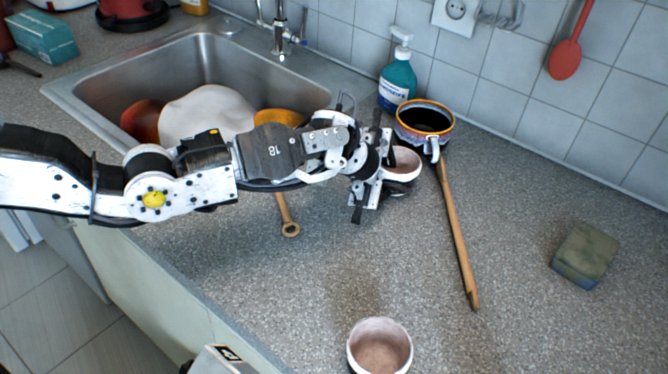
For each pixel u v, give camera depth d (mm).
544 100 816
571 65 723
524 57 799
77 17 1187
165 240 683
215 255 668
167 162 518
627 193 804
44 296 1624
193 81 1207
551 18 738
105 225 485
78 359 1469
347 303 622
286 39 1048
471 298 629
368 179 655
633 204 788
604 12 686
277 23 1034
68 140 483
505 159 858
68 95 932
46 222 1406
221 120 1001
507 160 856
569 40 709
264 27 1077
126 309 1370
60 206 462
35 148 438
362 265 668
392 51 970
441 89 942
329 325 597
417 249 694
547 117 829
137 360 1477
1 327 1532
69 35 1009
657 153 742
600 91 748
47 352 1480
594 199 792
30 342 1501
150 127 999
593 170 825
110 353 1488
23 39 1014
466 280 636
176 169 561
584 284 650
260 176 512
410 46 935
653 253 711
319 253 680
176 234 692
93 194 465
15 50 1054
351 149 585
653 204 786
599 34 706
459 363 569
